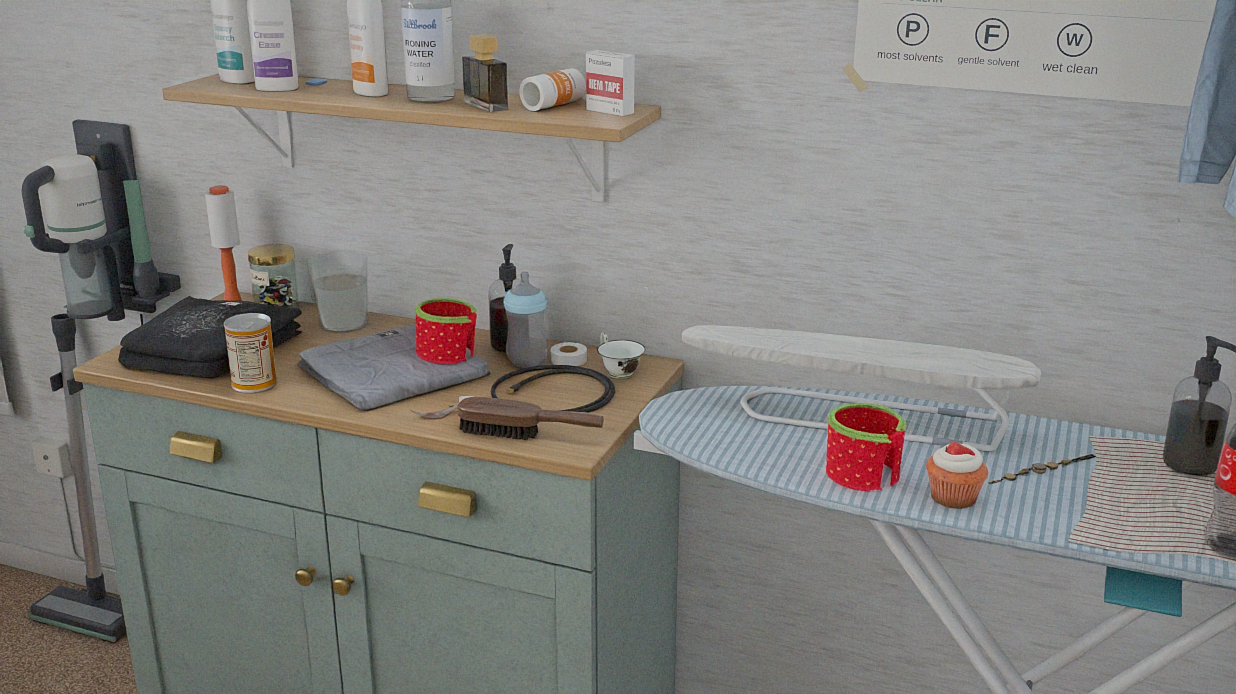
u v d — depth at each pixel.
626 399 2.006
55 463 2.831
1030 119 1.817
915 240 1.944
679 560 2.327
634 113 1.962
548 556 1.897
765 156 1.985
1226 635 1.988
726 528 2.264
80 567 2.958
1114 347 1.890
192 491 2.134
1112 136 1.784
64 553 2.981
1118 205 1.815
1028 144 1.831
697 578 2.327
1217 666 2.012
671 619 2.327
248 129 2.338
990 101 1.829
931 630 2.182
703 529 2.283
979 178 1.874
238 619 2.217
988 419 1.799
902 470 1.663
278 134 2.317
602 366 2.127
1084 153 1.807
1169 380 1.878
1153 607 1.465
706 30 1.948
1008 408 1.986
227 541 2.156
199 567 2.206
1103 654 2.078
